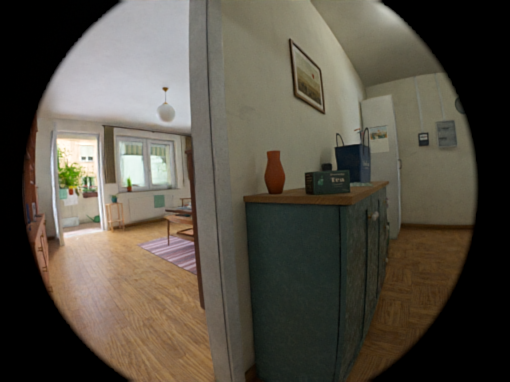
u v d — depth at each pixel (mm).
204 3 671
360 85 2944
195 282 1805
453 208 2589
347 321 574
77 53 1786
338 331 569
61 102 2855
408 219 3039
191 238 2673
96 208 5538
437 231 2621
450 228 2612
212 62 674
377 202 1085
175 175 5736
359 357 848
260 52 923
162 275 1966
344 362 588
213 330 756
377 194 1049
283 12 1128
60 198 4551
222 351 730
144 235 3702
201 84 700
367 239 806
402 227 3076
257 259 762
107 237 3602
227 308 700
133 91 2982
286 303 686
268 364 759
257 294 774
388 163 2556
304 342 644
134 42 1878
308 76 1333
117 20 1499
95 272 2008
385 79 2984
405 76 2827
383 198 1289
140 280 1851
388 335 954
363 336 834
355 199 546
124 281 1822
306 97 1287
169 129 5342
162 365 873
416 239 2433
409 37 1840
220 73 703
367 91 3310
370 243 858
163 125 4939
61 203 4829
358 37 1997
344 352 573
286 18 1152
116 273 2002
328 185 626
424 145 2773
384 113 2533
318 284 603
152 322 1227
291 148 1122
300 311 650
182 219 2590
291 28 1196
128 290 1650
